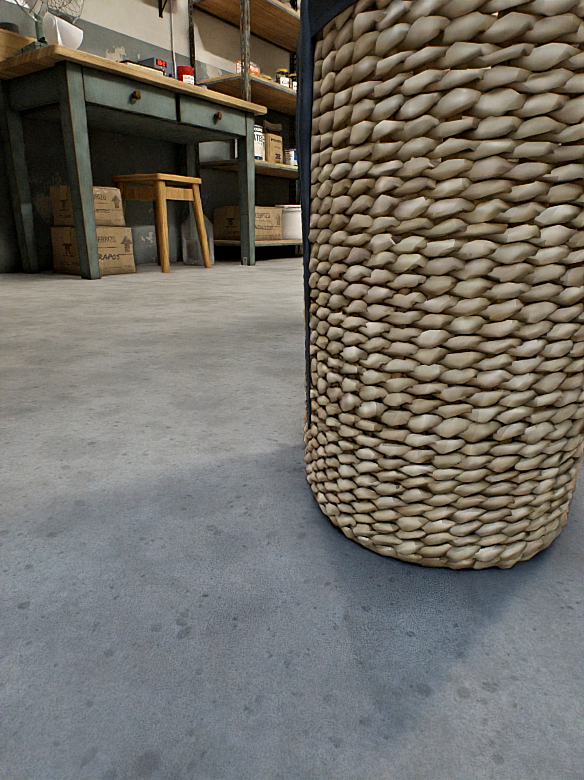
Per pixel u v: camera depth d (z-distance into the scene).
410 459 0.297
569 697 0.235
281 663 0.252
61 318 1.171
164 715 0.224
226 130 2.441
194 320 1.161
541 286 0.251
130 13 2.496
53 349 0.881
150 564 0.325
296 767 0.203
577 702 0.232
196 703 0.230
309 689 0.238
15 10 2.074
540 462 0.294
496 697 0.235
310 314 0.355
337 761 0.206
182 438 0.518
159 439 0.515
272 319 1.182
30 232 2.188
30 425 0.547
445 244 0.250
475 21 0.214
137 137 2.657
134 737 0.214
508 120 0.224
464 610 0.289
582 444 0.319
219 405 0.614
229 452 0.488
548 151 0.227
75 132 1.832
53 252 2.231
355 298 0.294
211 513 0.384
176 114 2.229
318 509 0.391
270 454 0.484
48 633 0.269
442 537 0.307
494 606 0.292
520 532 0.311
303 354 0.863
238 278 2.092
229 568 0.322
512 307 0.254
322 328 0.325
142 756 0.207
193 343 0.935
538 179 0.234
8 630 0.270
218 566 0.324
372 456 0.310
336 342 0.315
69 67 1.771
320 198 0.312
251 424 0.557
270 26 3.083
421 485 0.302
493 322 0.261
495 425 0.281
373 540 0.326
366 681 0.243
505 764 0.205
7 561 0.326
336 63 0.270
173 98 2.157
